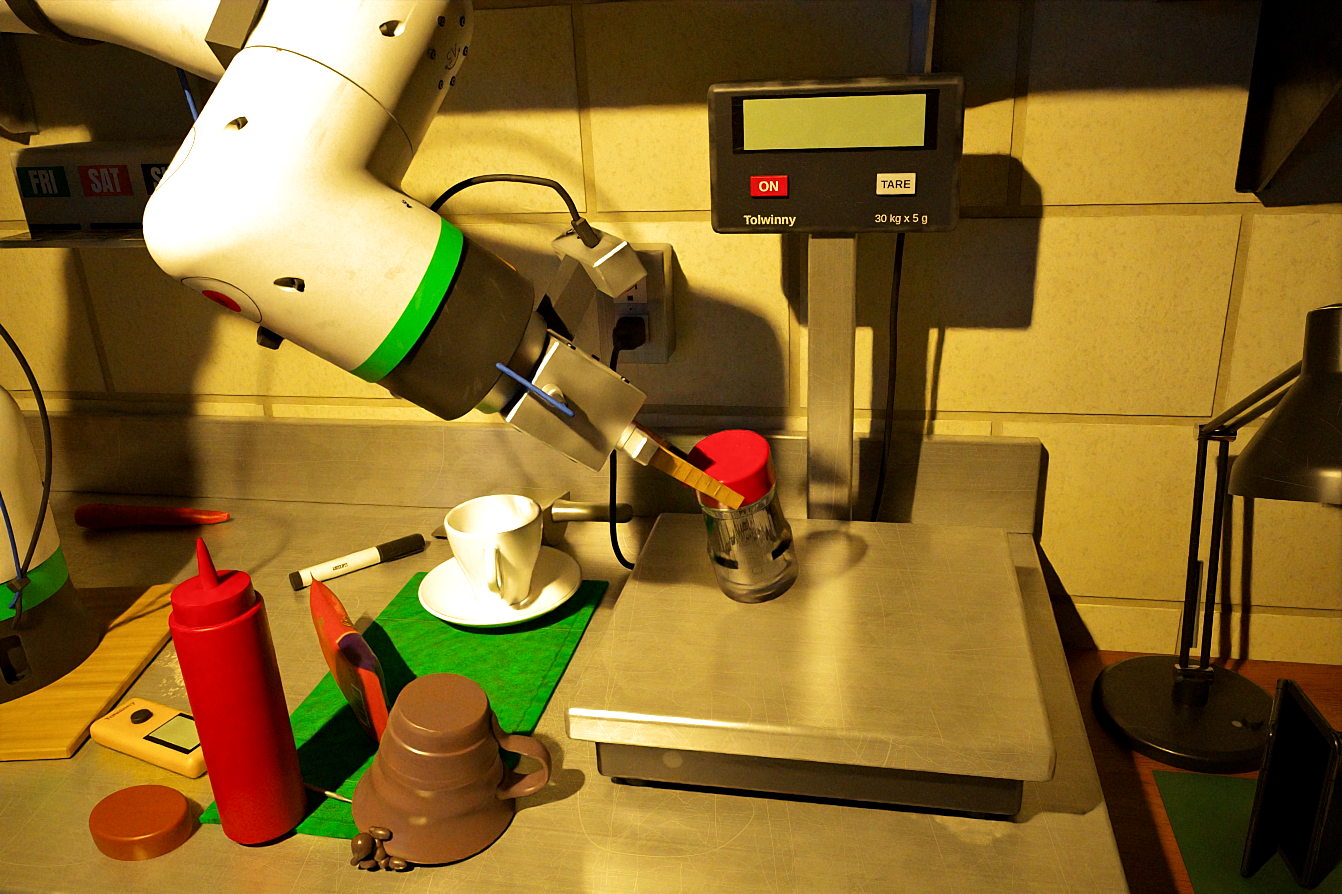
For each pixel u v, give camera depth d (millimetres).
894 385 950
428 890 638
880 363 1038
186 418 1199
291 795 680
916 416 1054
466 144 1037
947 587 802
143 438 1216
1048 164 940
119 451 1230
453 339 564
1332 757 736
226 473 1212
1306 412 643
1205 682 959
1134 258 956
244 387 1191
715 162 835
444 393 582
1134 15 884
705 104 978
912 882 627
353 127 532
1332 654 1059
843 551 865
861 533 895
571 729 678
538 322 614
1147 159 923
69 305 1196
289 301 530
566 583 958
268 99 517
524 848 668
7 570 818
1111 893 612
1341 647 1054
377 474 1173
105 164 1024
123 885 653
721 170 836
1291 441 640
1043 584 956
